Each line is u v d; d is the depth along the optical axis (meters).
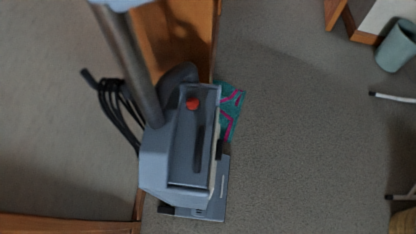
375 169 1.064
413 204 0.979
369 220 0.961
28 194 0.326
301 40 1.410
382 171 1.059
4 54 0.254
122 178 0.770
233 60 1.332
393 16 1.177
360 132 1.150
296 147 1.118
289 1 1.575
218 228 0.968
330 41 1.416
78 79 0.451
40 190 0.357
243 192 1.032
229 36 1.410
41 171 0.359
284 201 1.013
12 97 0.281
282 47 1.380
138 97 0.298
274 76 1.288
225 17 1.483
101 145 0.594
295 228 0.962
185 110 0.453
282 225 0.969
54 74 0.371
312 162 1.086
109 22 0.180
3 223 0.249
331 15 1.358
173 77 0.393
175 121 0.411
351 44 1.414
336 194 1.019
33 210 0.337
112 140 0.663
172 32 0.558
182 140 0.428
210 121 0.444
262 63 1.325
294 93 1.244
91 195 0.553
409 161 1.076
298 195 1.022
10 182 0.286
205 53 0.619
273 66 1.317
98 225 0.557
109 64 0.585
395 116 1.192
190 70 0.432
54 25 0.346
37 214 0.348
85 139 0.508
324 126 1.164
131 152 0.842
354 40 1.422
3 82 0.260
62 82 0.398
